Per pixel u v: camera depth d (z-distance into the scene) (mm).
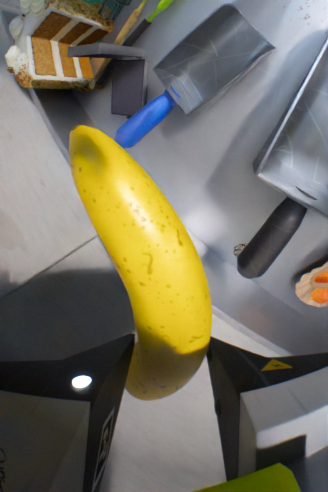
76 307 122
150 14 284
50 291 117
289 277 263
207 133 275
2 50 275
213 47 261
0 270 97
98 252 188
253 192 266
